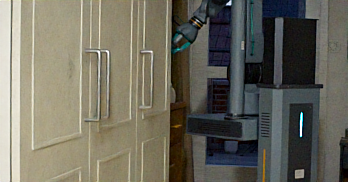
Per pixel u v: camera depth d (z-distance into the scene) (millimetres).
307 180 3544
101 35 2484
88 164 2422
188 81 6020
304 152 3517
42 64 2044
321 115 6008
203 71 6399
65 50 2195
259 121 3480
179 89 5984
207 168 6474
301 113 3484
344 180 6020
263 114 3462
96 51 2343
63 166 2221
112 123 2624
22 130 1943
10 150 1940
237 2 3434
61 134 2196
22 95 1933
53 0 2092
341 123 6010
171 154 4184
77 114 2311
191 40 3884
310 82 3523
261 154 3483
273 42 3418
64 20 2176
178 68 5968
